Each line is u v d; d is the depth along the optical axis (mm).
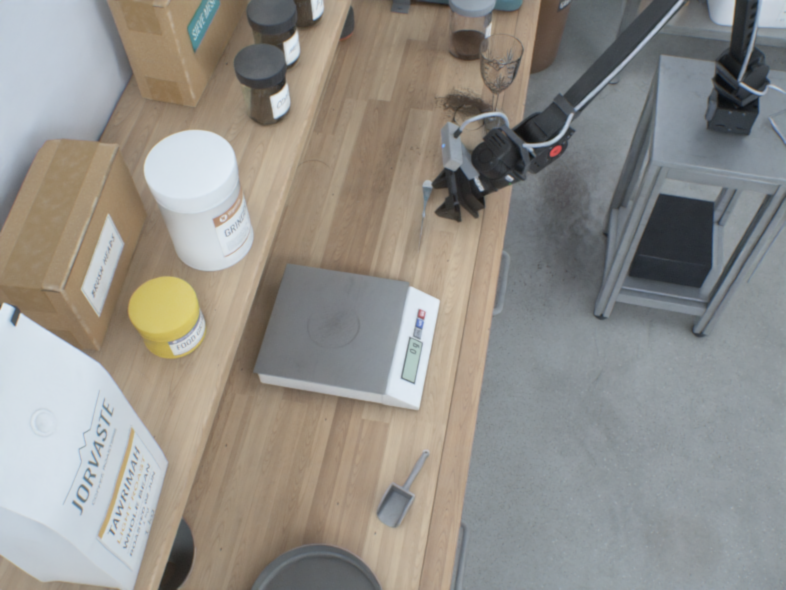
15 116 937
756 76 1675
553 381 2239
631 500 2066
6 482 601
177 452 891
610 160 2638
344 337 1404
